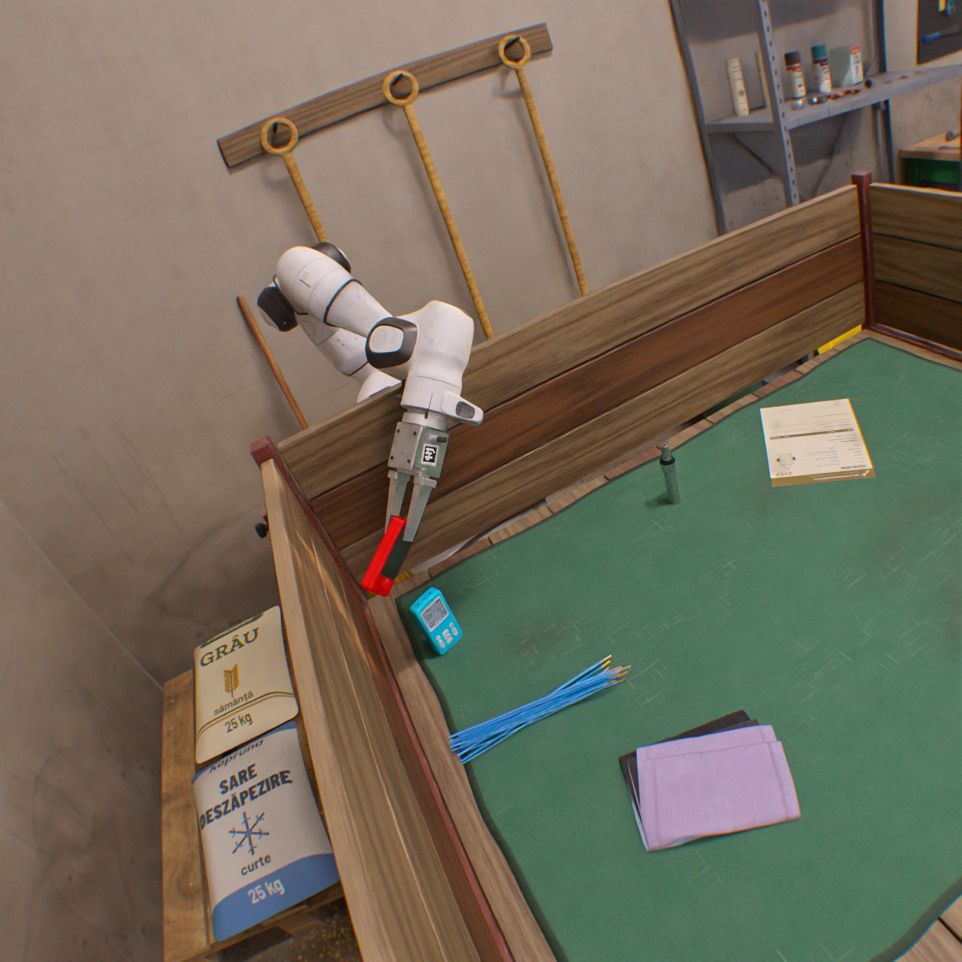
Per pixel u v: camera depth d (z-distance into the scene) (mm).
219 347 2039
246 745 1877
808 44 2314
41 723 1602
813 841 674
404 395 974
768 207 2610
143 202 1742
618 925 675
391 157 1978
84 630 2126
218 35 1604
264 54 1681
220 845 1526
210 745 1903
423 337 965
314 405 2259
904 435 1196
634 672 983
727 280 1332
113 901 1464
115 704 2079
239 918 1372
